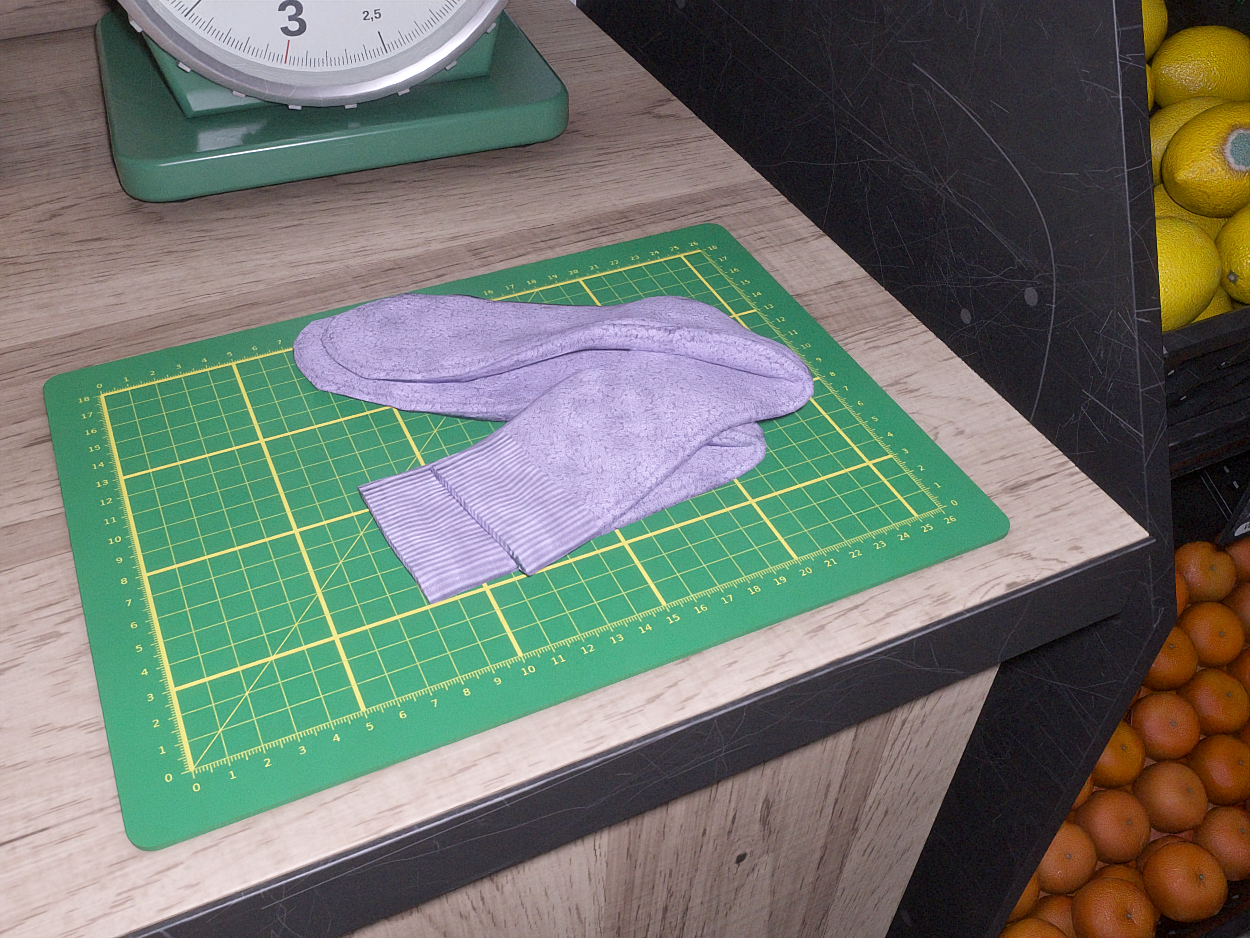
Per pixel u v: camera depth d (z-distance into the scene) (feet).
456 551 1.252
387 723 1.123
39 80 2.103
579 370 1.457
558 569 1.275
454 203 1.835
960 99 1.651
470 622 1.217
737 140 2.255
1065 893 3.113
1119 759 3.252
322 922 1.079
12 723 1.116
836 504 1.363
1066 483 1.415
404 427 1.435
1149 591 1.580
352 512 1.326
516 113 1.874
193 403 1.454
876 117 1.839
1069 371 1.605
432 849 1.081
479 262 1.717
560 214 1.822
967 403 1.519
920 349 1.601
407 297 1.545
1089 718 1.770
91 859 1.019
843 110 1.914
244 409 1.449
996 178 1.630
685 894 1.605
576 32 2.326
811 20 1.924
